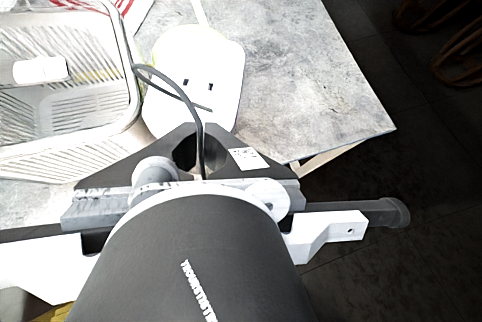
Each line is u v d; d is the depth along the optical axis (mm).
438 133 1405
